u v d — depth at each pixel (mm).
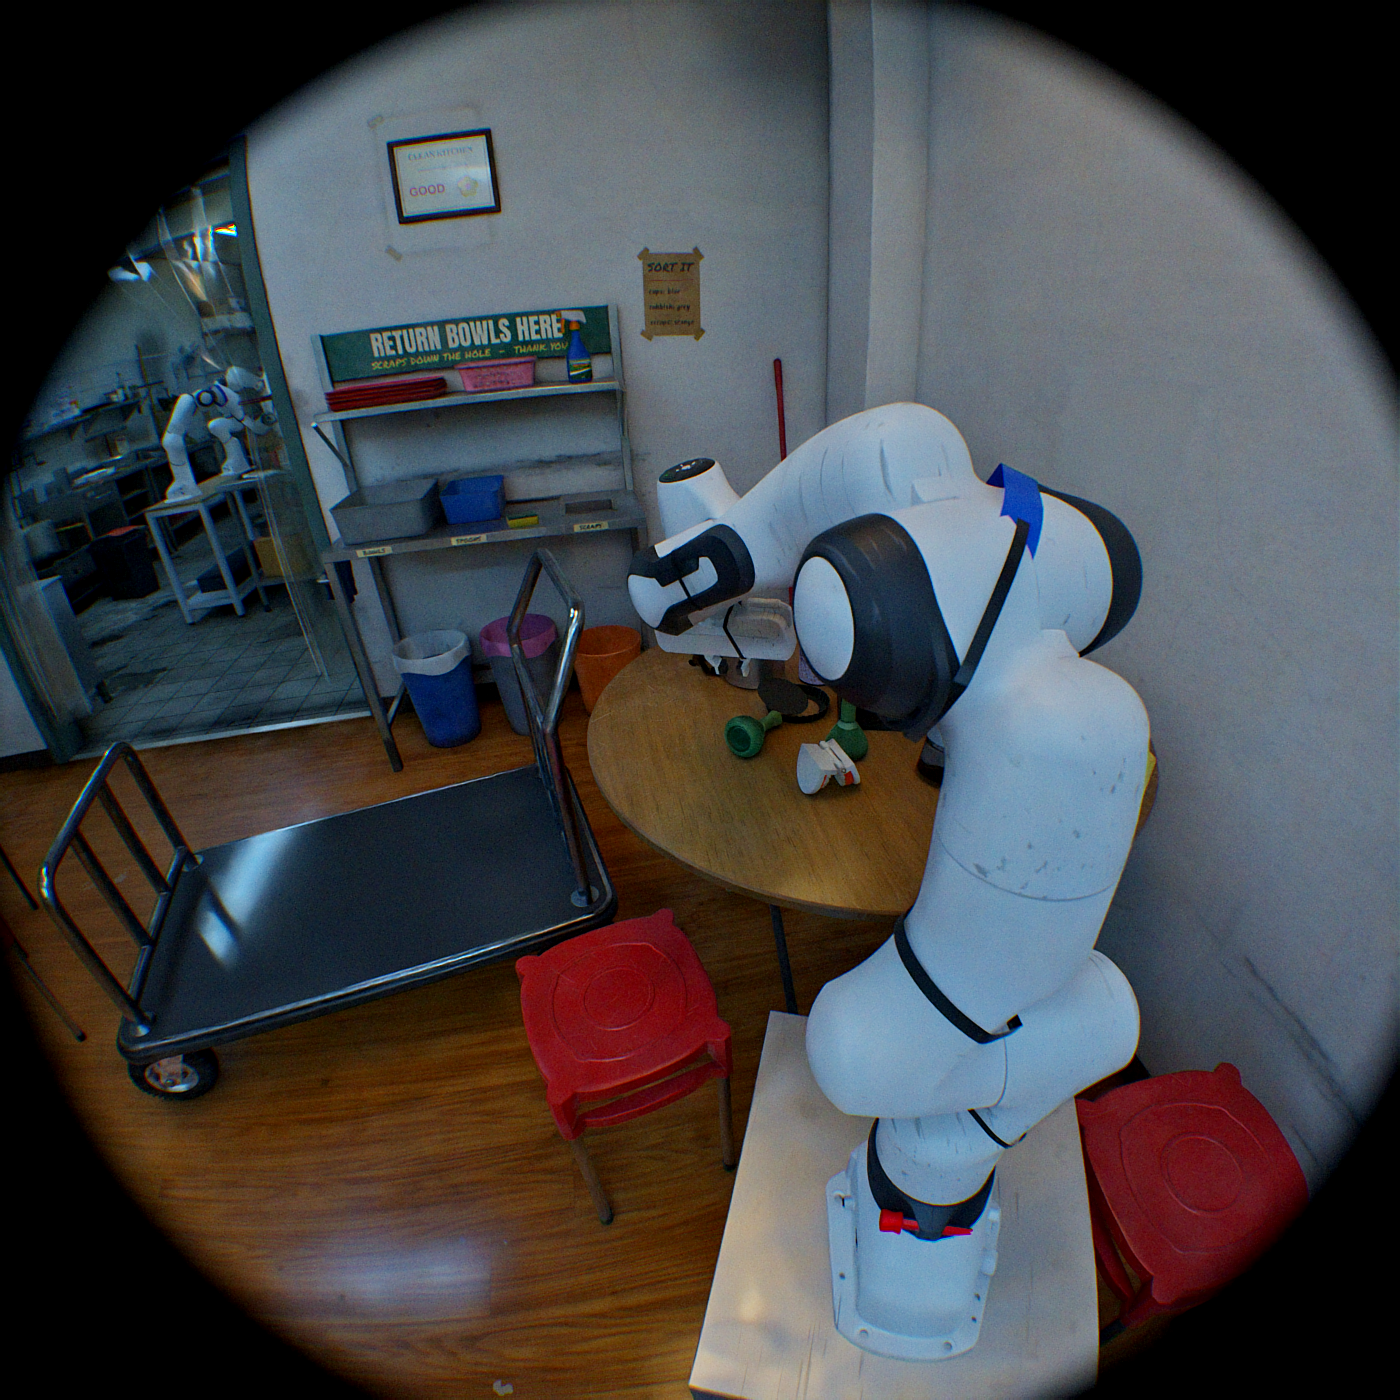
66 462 4735
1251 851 973
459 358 2170
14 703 2385
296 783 2389
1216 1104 822
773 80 1922
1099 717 307
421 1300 1020
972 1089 431
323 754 2553
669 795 1000
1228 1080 851
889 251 1633
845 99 1575
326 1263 1059
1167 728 1127
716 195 2085
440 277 2049
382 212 1909
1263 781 939
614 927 1168
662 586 650
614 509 2238
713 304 2266
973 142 1332
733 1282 605
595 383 2071
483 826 1693
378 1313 992
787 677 1309
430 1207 1165
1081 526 363
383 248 1965
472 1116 1328
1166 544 1068
